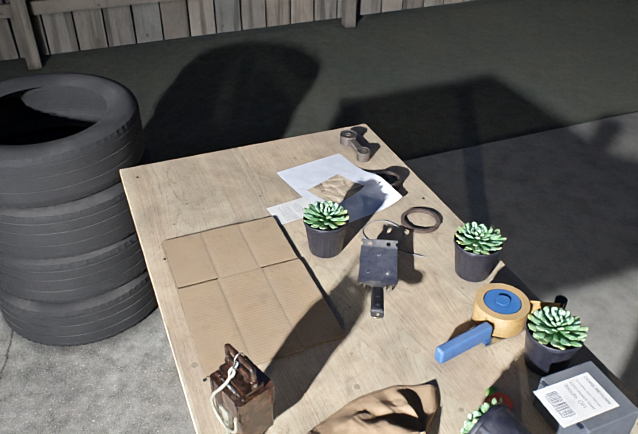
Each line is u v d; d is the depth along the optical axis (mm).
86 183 1955
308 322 1286
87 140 1911
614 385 1079
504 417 995
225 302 1330
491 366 1207
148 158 2223
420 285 1391
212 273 1404
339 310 1325
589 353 1236
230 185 1706
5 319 2328
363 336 1266
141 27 4634
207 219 1580
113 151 1989
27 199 1906
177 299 1346
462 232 1394
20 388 2141
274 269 1417
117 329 2303
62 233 1991
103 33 4556
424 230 1539
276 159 1819
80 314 2196
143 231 1537
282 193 1677
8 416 2050
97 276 2148
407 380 1178
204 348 1226
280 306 1322
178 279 1387
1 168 1840
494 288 1305
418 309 1330
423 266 1443
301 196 1667
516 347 1247
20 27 4205
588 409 1038
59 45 4487
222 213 1601
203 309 1312
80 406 2085
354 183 1714
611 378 1187
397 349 1239
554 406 1042
